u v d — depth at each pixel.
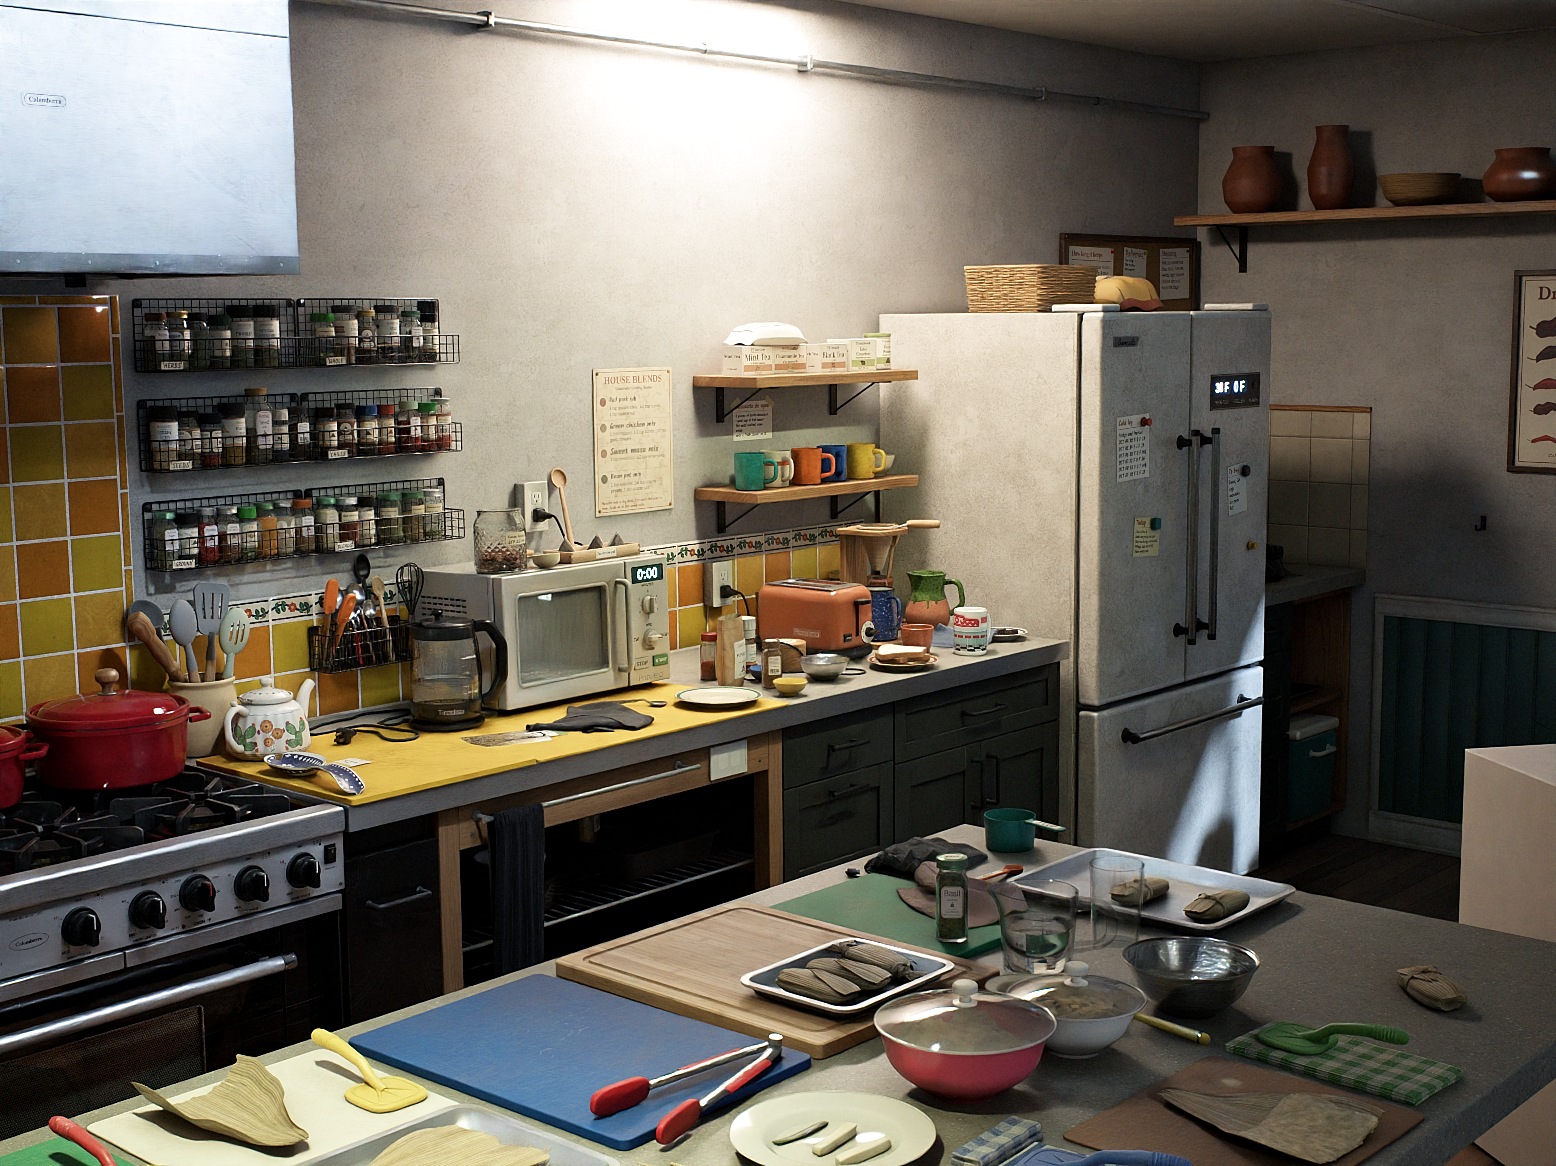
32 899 3.105
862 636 4.965
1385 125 6.432
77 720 3.583
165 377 3.984
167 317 3.929
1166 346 5.369
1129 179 6.570
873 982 2.397
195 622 3.911
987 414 5.394
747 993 2.432
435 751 3.927
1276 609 6.236
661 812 4.715
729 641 4.582
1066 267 5.465
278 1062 2.264
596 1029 2.336
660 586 4.594
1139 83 6.568
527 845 3.828
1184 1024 2.370
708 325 5.137
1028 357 5.286
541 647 4.710
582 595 4.434
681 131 5.007
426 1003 2.466
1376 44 6.411
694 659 5.014
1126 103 6.446
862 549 5.241
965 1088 2.096
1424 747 6.554
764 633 5.034
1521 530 6.276
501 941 3.803
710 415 5.170
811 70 5.354
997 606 5.438
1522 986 2.492
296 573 4.255
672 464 5.074
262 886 3.381
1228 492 5.683
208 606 4.026
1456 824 6.509
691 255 5.070
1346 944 2.662
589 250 4.808
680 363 5.072
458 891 3.783
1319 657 6.760
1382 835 6.682
